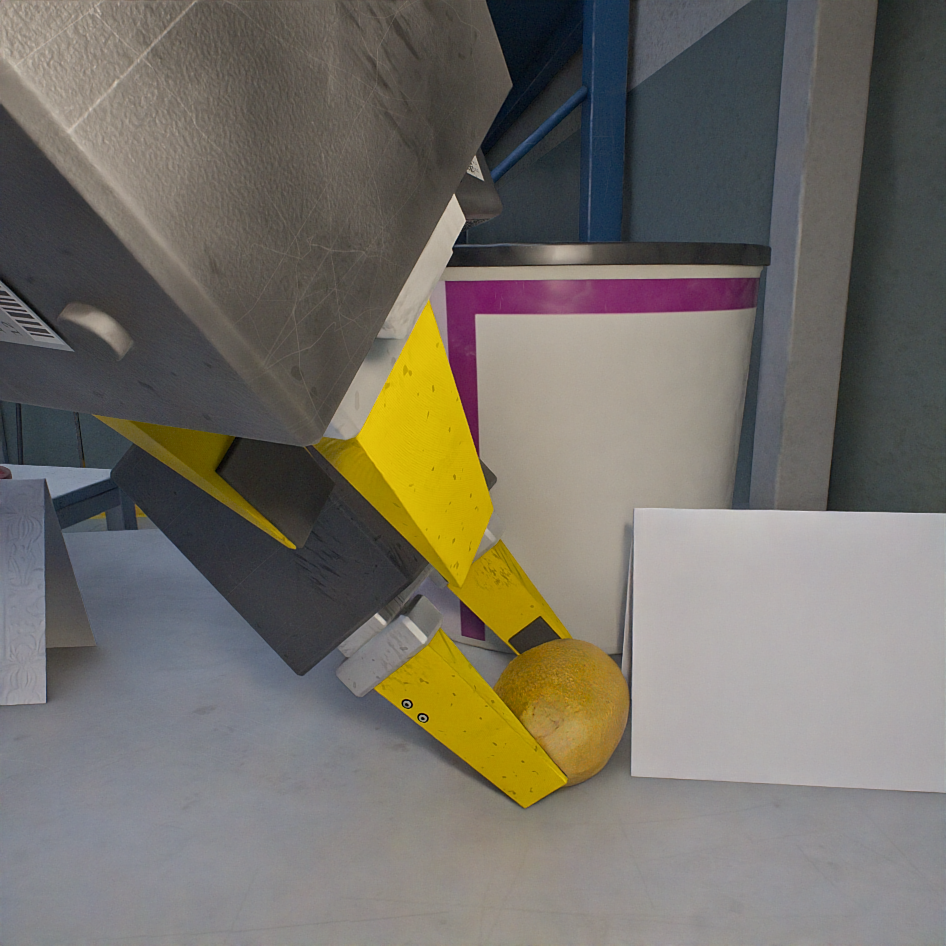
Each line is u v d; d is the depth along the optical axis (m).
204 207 0.060
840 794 0.270
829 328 0.525
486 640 0.376
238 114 0.062
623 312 0.325
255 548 0.239
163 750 0.300
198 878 0.235
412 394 0.121
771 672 0.278
